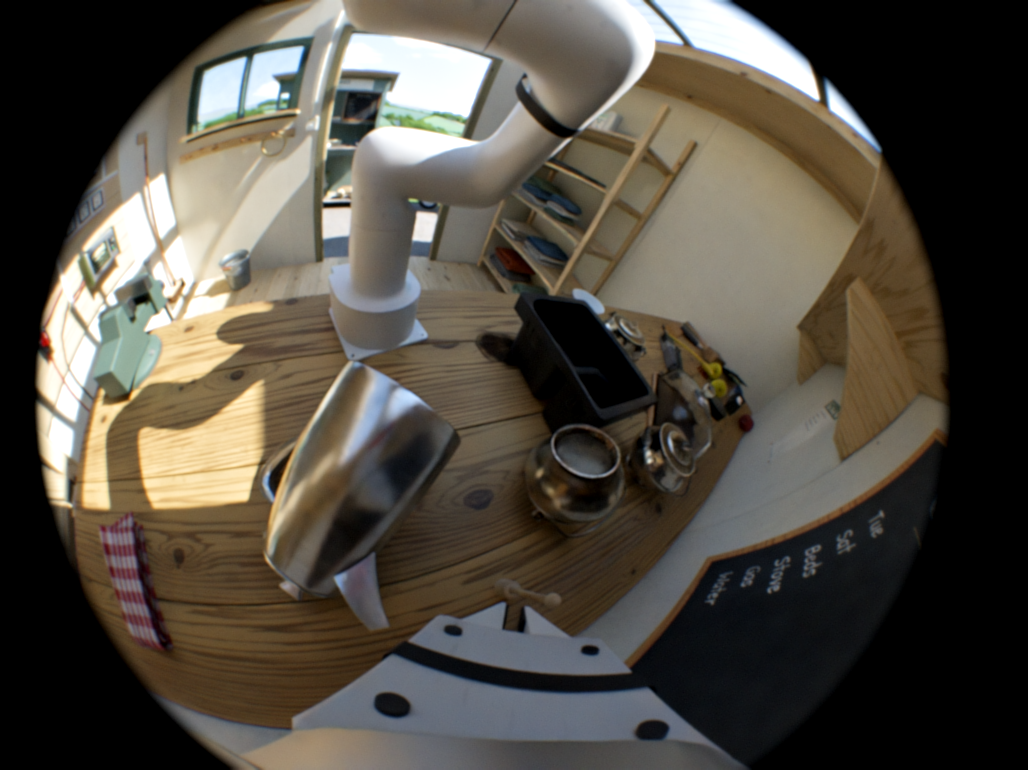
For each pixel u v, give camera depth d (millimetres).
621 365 385
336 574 132
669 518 350
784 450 299
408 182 186
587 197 1549
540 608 222
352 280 273
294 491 135
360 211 199
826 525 78
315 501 135
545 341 337
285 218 1253
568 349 482
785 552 105
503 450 326
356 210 200
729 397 759
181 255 813
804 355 510
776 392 765
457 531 249
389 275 273
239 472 186
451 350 395
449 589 210
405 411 173
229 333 259
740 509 266
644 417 476
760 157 444
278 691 71
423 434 179
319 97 632
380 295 290
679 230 1056
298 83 457
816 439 211
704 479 443
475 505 273
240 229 1080
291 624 129
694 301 1105
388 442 163
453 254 2259
